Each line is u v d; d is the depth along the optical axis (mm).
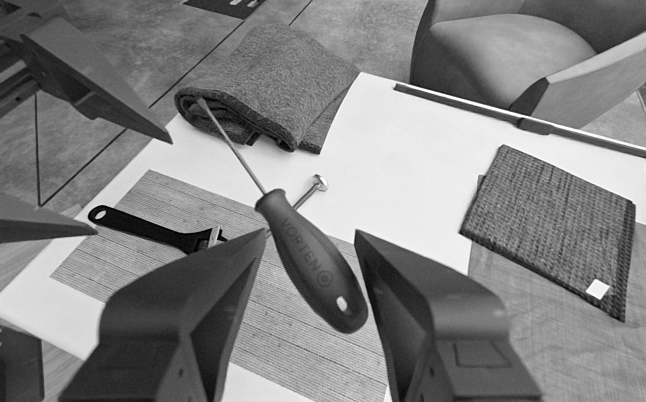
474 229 379
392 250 109
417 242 372
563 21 1351
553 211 400
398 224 386
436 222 390
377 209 397
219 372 93
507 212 396
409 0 2402
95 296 317
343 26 2116
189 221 372
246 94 388
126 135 1430
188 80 1689
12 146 1358
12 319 304
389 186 420
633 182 446
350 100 522
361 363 294
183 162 426
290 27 507
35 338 426
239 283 116
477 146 473
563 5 1335
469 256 365
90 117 175
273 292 328
